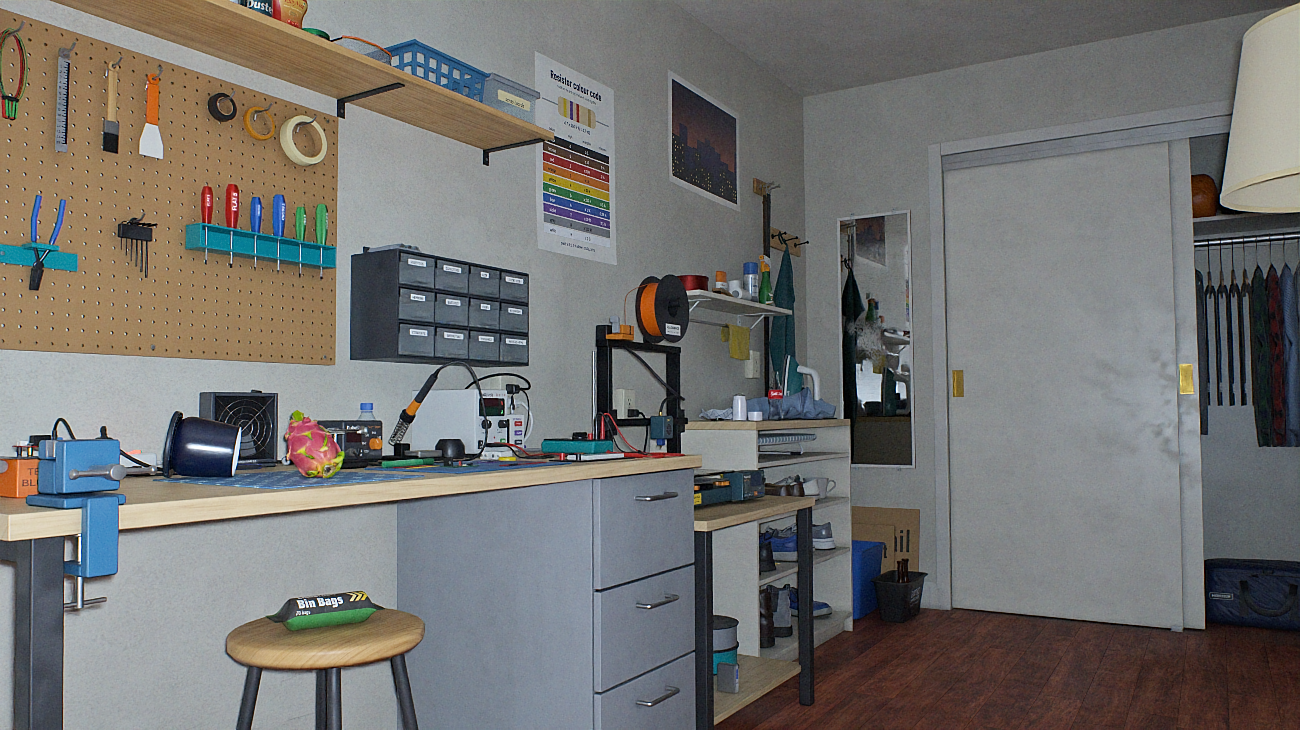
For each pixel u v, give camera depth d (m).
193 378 1.785
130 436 1.676
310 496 1.252
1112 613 3.731
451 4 2.429
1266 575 3.616
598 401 2.496
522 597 1.956
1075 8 3.502
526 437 2.503
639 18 3.236
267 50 1.808
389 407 2.209
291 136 1.921
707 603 2.217
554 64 2.806
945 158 4.145
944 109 4.149
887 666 3.167
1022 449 3.941
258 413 1.770
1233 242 3.894
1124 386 3.739
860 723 2.588
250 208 1.873
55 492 1.018
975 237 4.076
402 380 2.247
